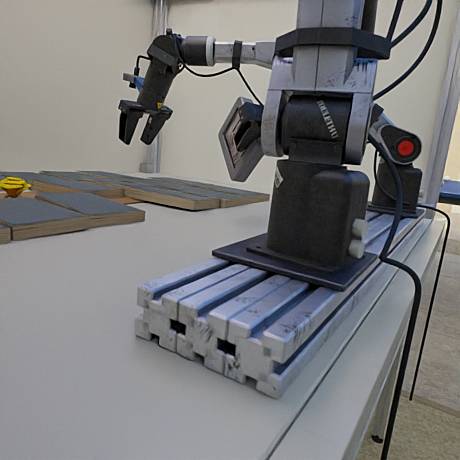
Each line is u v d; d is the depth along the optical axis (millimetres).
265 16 1258
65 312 313
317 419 220
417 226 806
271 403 226
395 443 1212
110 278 395
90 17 1233
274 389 227
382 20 1077
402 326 398
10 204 601
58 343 268
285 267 333
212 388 234
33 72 1112
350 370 273
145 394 223
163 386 232
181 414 210
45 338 272
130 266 437
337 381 259
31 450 178
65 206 626
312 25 322
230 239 602
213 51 782
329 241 334
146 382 234
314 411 227
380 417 1197
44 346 262
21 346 260
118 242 528
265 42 754
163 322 269
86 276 395
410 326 348
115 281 388
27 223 499
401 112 1083
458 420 1349
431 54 1026
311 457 193
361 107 320
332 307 298
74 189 800
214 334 246
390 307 396
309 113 335
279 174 358
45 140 1183
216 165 1439
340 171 330
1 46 1027
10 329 280
